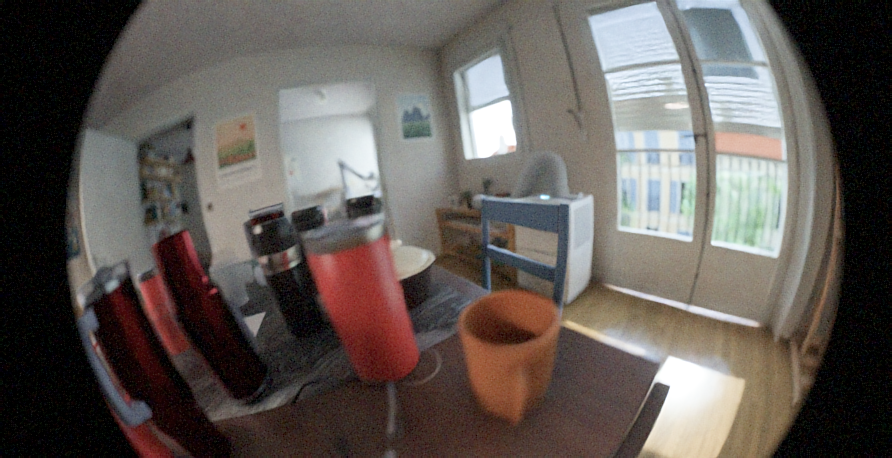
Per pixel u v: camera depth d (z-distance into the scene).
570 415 0.153
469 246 2.680
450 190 2.742
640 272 1.284
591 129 1.372
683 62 0.653
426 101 2.393
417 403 0.197
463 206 2.394
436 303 0.388
